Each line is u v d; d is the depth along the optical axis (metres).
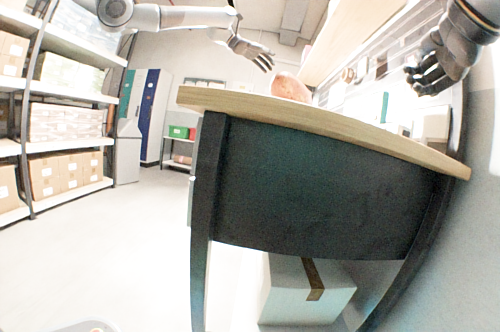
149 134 2.668
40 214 0.729
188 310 0.632
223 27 0.448
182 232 1.280
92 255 0.703
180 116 3.022
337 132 0.233
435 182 0.313
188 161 2.912
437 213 0.283
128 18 0.245
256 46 0.529
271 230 0.344
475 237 0.188
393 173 0.313
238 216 0.342
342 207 0.330
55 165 0.874
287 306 0.438
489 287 0.108
